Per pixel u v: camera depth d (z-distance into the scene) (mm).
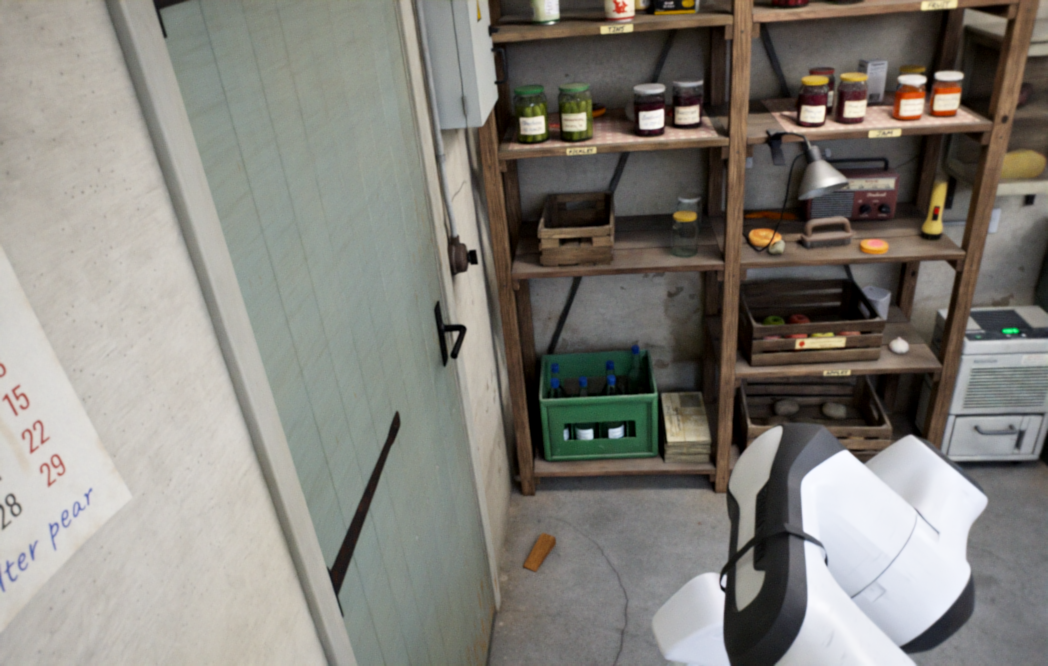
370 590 1146
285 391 879
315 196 990
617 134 2101
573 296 2732
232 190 770
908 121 1972
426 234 1584
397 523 1300
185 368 673
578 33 1880
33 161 503
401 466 1337
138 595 595
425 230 1576
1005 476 2523
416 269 1492
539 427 2825
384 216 1292
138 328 609
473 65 1602
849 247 2179
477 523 2021
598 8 2207
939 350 2434
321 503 972
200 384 697
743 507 514
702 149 2447
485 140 2034
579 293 2746
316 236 989
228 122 766
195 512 681
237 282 749
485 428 2201
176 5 678
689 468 2545
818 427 545
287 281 895
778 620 376
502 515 2452
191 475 677
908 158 2405
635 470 2563
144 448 611
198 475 688
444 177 1703
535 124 2056
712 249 2250
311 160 984
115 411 577
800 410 2757
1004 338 2313
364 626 1113
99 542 553
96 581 548
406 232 1429
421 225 1544
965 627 2031
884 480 588
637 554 2372
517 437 2530
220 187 746
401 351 1366
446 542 1656
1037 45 1957
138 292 610
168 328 650
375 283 1230
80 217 546
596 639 2108
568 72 2363
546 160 2510
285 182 899
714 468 2533
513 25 2025
